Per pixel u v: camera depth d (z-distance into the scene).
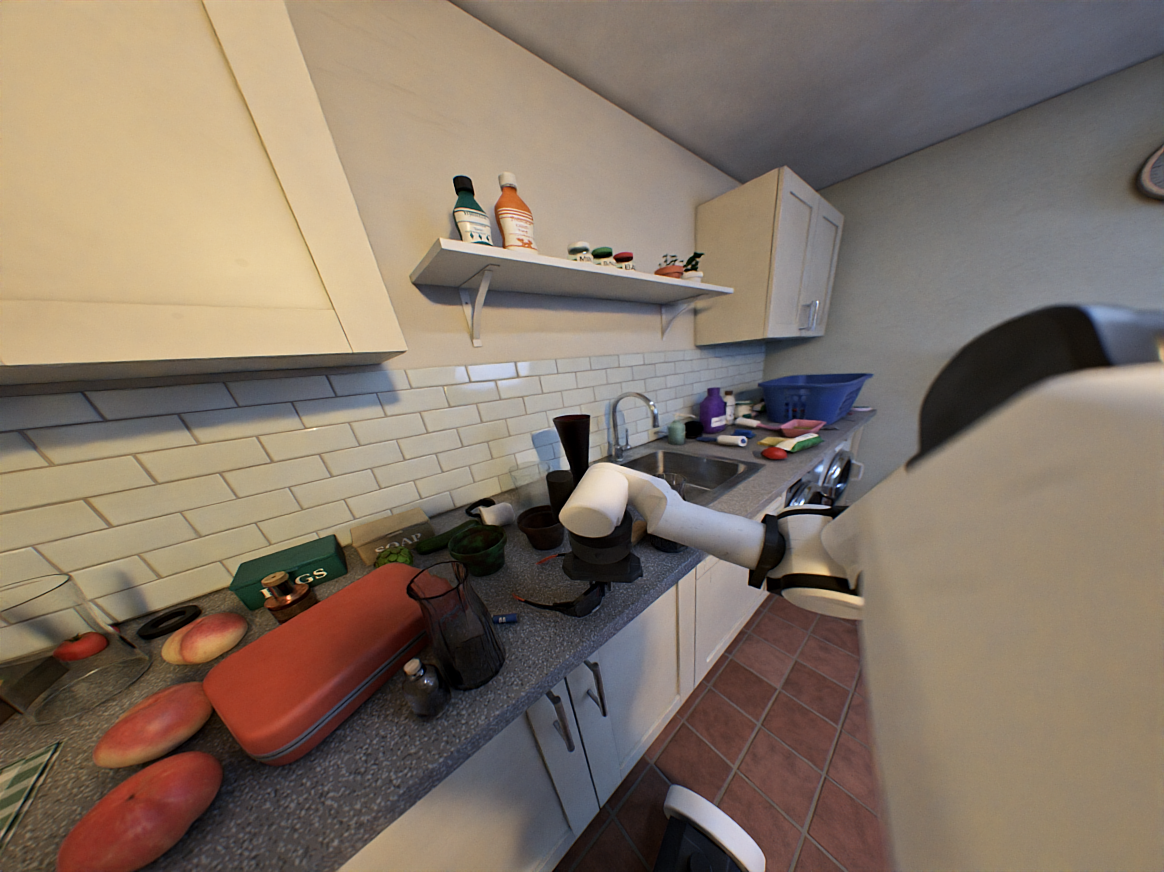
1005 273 1.263
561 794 0.557
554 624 0.466
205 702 0.358
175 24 0.286
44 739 0.367
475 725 0.341
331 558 0.610
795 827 0.707
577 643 0.431
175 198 0.307
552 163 0.858
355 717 0.360
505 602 0.519
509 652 0.426
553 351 1.000
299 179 0.351
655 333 1.299
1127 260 1.076
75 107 0.266
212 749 0.341
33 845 0.277
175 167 0.303
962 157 1.240
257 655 0.383
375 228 0.651
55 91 0.259
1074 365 0.112
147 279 0.308
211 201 0.321
